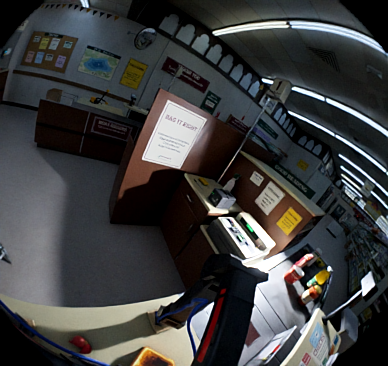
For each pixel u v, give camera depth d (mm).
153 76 3603
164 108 1215
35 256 874
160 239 1876
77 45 2317
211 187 1705
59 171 1819
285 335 432
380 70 824
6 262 616
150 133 1293
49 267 898
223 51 3803
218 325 165
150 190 1652
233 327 161
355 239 7192
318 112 4185
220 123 1525
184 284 1376
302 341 308
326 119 4155
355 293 2076
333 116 3582
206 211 1337
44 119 1699
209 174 1886
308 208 1108
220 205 1367
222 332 153
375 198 5907
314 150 6997
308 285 891
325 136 5641
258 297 710
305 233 1742
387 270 1436
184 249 1474
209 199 1434
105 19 2213
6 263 610
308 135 7313
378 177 3784
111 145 2473
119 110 2618
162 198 1793
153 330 394
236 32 2816
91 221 1547
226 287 216
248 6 1699
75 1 1422
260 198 1497
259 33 2398
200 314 520
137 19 2511
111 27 2411
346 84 1939
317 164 6801
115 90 3414
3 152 1302
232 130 1639
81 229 1395
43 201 1331
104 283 1096
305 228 1361
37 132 1732
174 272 1565
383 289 956
